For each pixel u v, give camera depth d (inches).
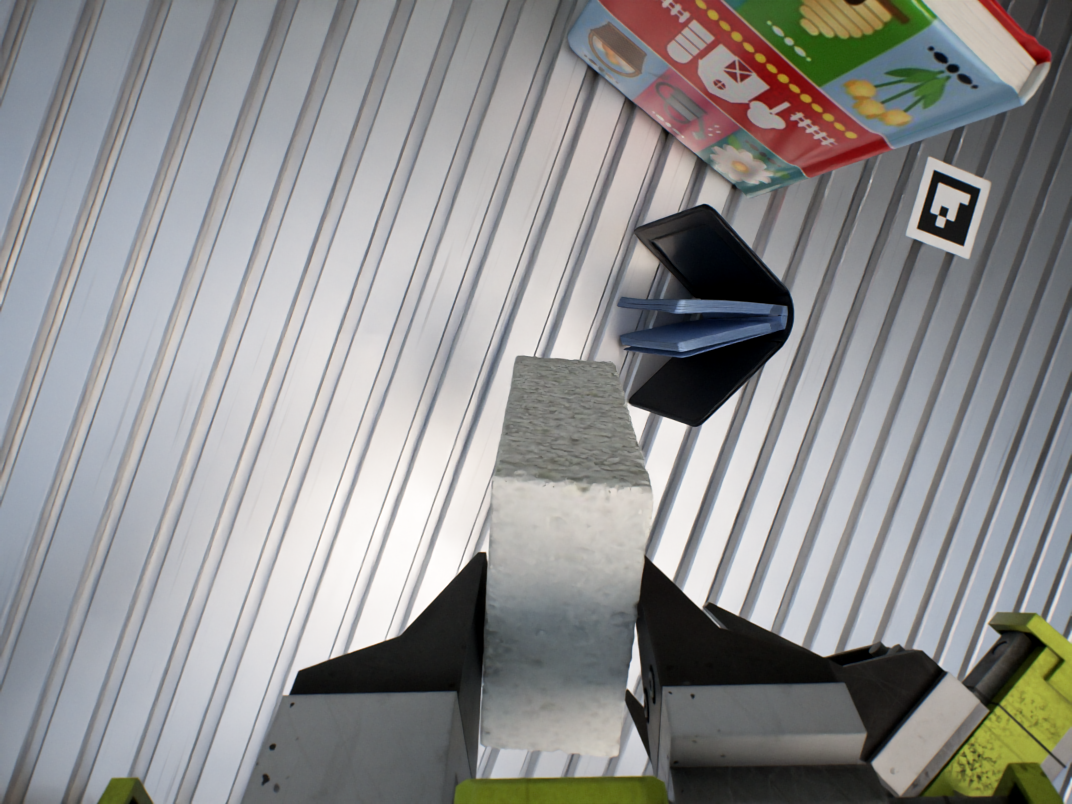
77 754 15.97
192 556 16.11
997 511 21.47
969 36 10.41
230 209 15.53
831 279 19.40
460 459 17.73
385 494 17.00
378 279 16.43
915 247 20.09
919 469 20.61
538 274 17.31
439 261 16.72
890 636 21.00
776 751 5.17
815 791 5.07
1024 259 20.74
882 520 20.49
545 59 17.27
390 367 17.17
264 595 16.58
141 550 15.84
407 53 16.05
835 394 19.67
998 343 20.80
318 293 16.15
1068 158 20.69
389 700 5.51
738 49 13.06
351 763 5.05
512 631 6.86
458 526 17.51
